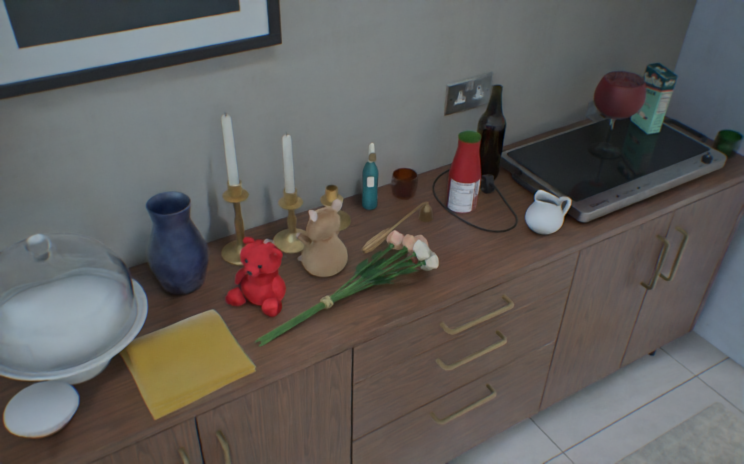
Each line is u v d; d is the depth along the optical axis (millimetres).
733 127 2267
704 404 2397
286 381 1439
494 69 1931
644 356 2554
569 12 1966
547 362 2018
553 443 2254
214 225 1714
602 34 2089
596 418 2335
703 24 2244
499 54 1910
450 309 1614
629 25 2131
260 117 1616
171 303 1547
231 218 1730
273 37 1489
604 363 2227
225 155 1622
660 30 2223
